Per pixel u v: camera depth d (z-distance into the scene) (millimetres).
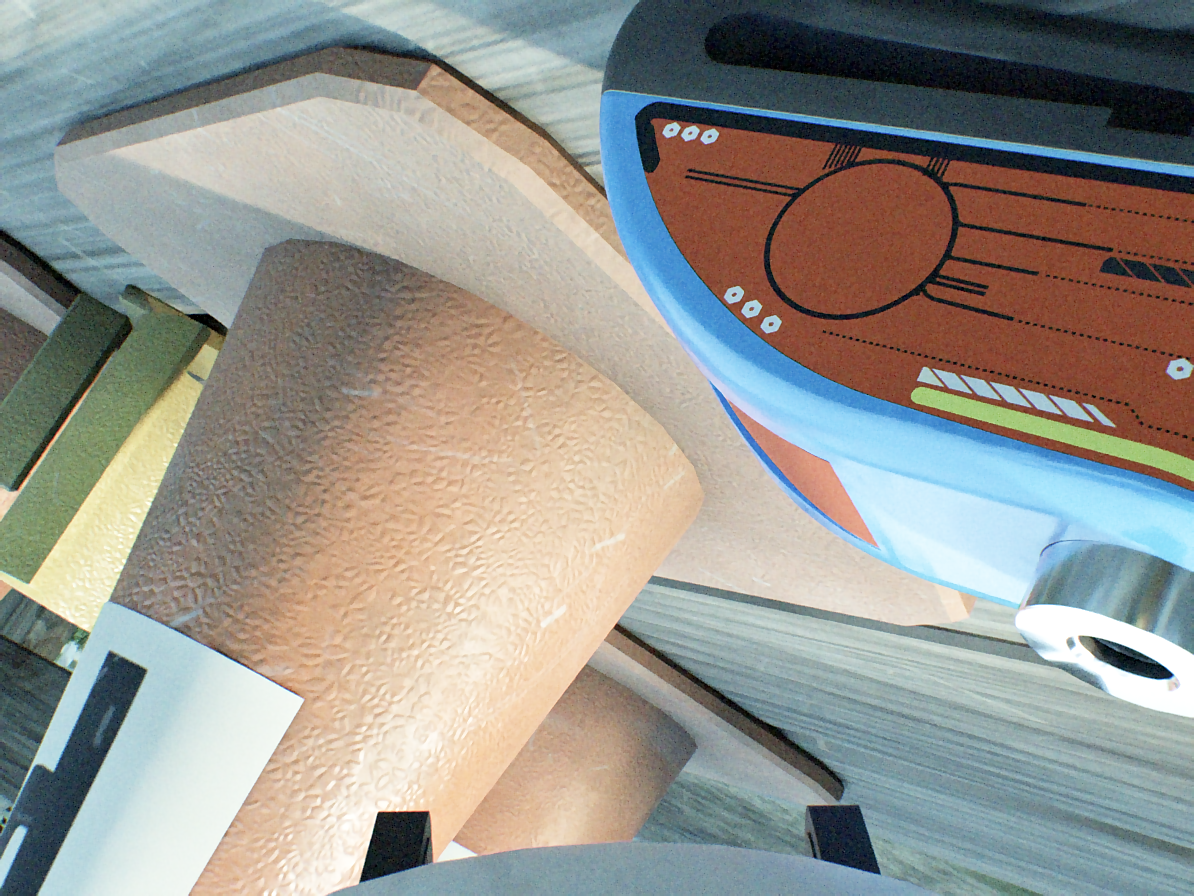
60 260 513
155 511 333
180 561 315
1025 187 156
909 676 455
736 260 167
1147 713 379
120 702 308
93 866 297
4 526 465
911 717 497
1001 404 144
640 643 593
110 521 528
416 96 254
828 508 177
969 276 153
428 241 302
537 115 260
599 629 346
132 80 337
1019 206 155
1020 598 167
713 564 406
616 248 271
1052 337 146
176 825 297
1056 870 597
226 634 305
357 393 313
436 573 309
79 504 450
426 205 286
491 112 257
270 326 330
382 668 306
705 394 301
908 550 171
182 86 326
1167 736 387
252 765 299
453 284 316
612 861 85
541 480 316
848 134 170
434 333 314
